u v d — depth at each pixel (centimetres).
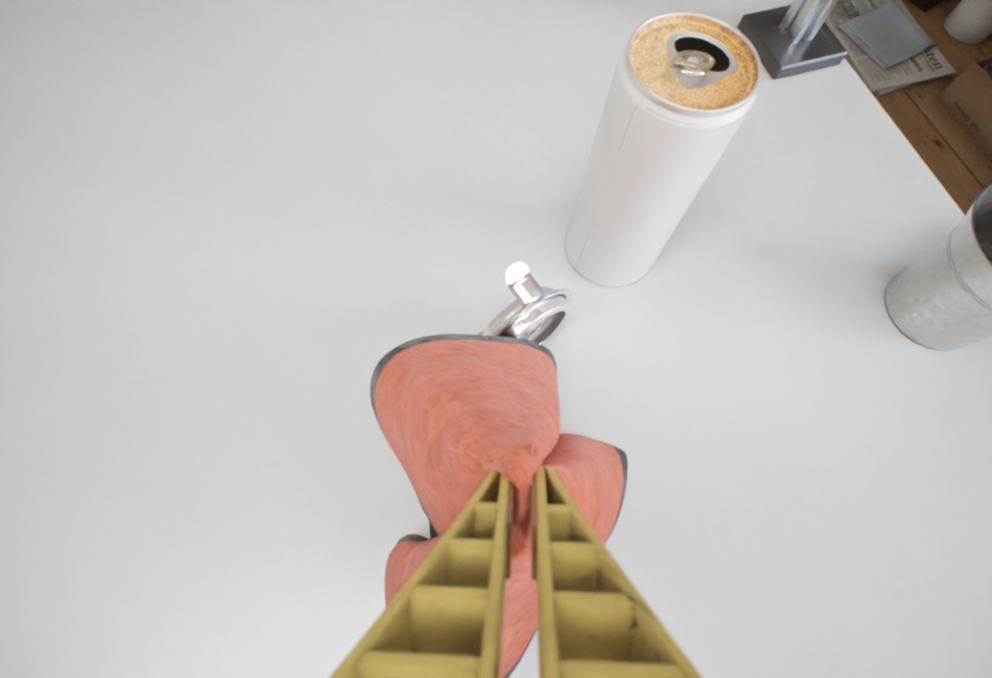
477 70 40.1
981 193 27.7
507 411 15.8
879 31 121.1
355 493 28.5
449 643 8.4
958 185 108.4
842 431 31.0
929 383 32.3
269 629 26.0
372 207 35.2
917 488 29.9
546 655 7.0
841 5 125.0
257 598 26.5
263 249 33.7
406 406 18.9
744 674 26.2
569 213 35.7
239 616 26.1
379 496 28.5
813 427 31.0
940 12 127.5
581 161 37.4
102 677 25.0
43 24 39.9
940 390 32.2
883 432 31.0
